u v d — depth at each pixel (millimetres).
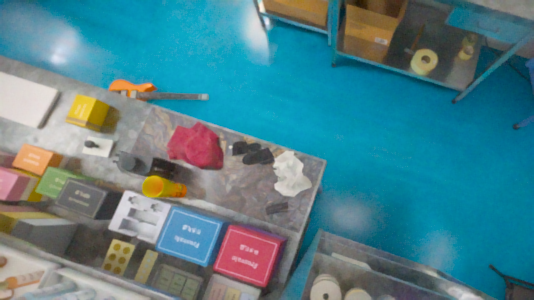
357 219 1564
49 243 726
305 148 1643
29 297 444
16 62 893
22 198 742
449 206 1582
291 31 1797
